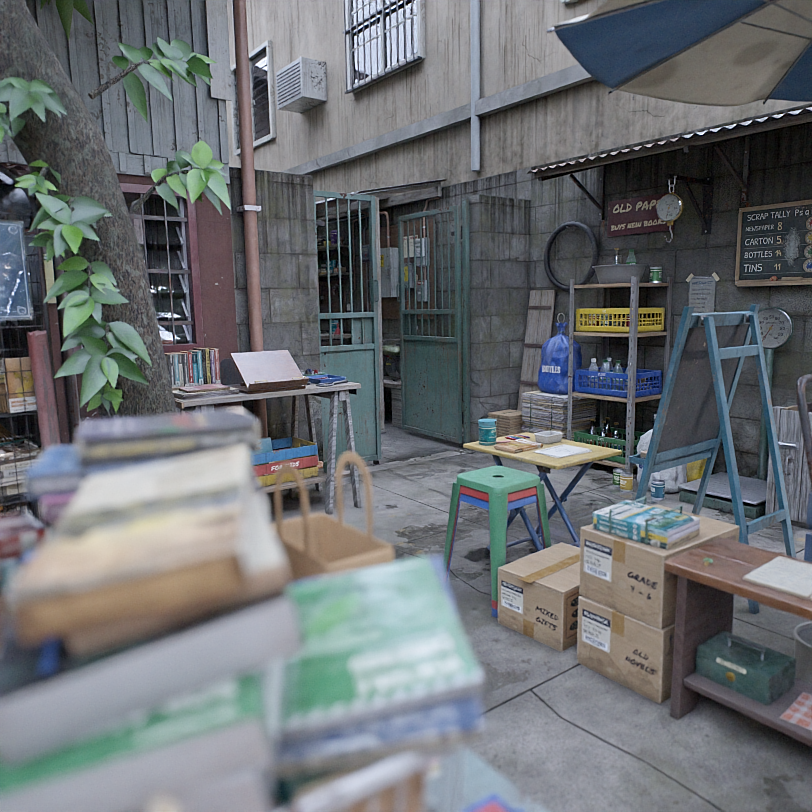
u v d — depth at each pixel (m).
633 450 4.377
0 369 2.452
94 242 2.254
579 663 2.176
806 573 1.726
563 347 4.851
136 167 3.545
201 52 3.681
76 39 3.315
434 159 6.438
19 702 0.424
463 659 0.592
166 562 0.455
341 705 0.559
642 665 1.983
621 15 1.774
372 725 0.551
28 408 2.326
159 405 2.509
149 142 3.569
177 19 3.586
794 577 1.703
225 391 3.354
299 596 0.740
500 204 5.150
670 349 4.500
